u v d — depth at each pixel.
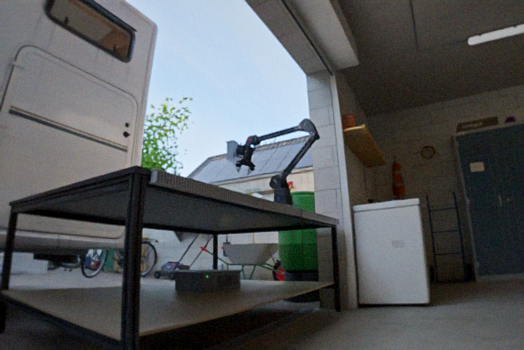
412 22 2.600
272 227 2.668
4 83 1.685
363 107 4.339
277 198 1.767
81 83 2.195
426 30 2.716
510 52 2.946
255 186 5.424
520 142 3.117
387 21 2.630
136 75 2.714
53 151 1.936
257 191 5.346
